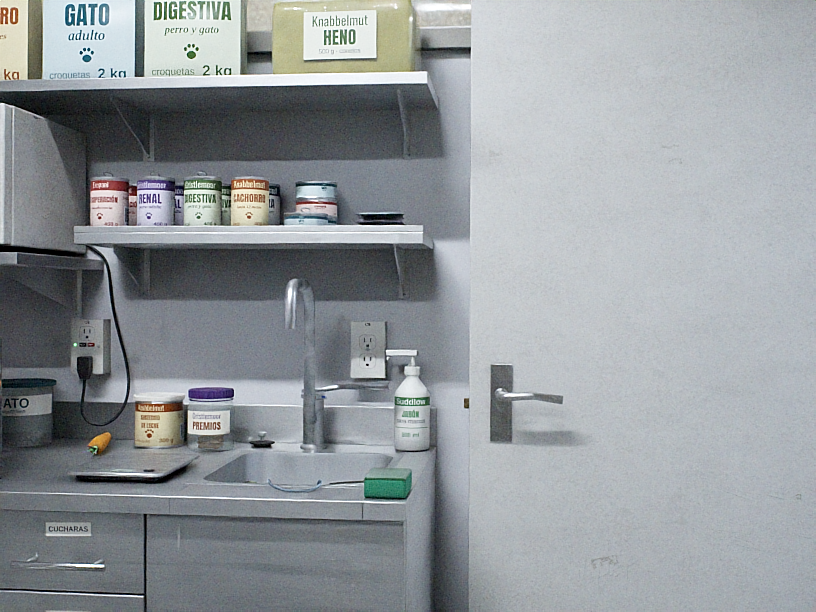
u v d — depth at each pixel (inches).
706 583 77.31
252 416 85.32
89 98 79.99
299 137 85.35
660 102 77.45
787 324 76.67
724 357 77.11
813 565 76.58
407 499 61.80
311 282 85.30
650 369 77.61
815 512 76.55
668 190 77.43
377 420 84.21
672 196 77.40
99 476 66.86
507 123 78.51
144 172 86.78
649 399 77.63
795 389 76.64
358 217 84.85
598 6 77.84
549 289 78.28
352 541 61.68
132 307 86.95
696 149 77.22
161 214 78.65
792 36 76.53
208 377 86.27
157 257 86.69
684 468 77.42
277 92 77.38
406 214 84.43
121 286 87.04
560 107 78.14
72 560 63.56
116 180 79.13
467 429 83.98
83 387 85.05
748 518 77.00
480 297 78.77
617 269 77.80
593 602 78.09
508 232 78.54
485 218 78.70
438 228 84.15
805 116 76.47
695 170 77.24
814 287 76.48
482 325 78.76
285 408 85.02
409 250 84.22
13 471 70.61
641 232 77.63
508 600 78.68
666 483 77.55
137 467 68.39
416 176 84.33
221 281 86.11
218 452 79.81
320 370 85.25
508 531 78.66
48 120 79.21
